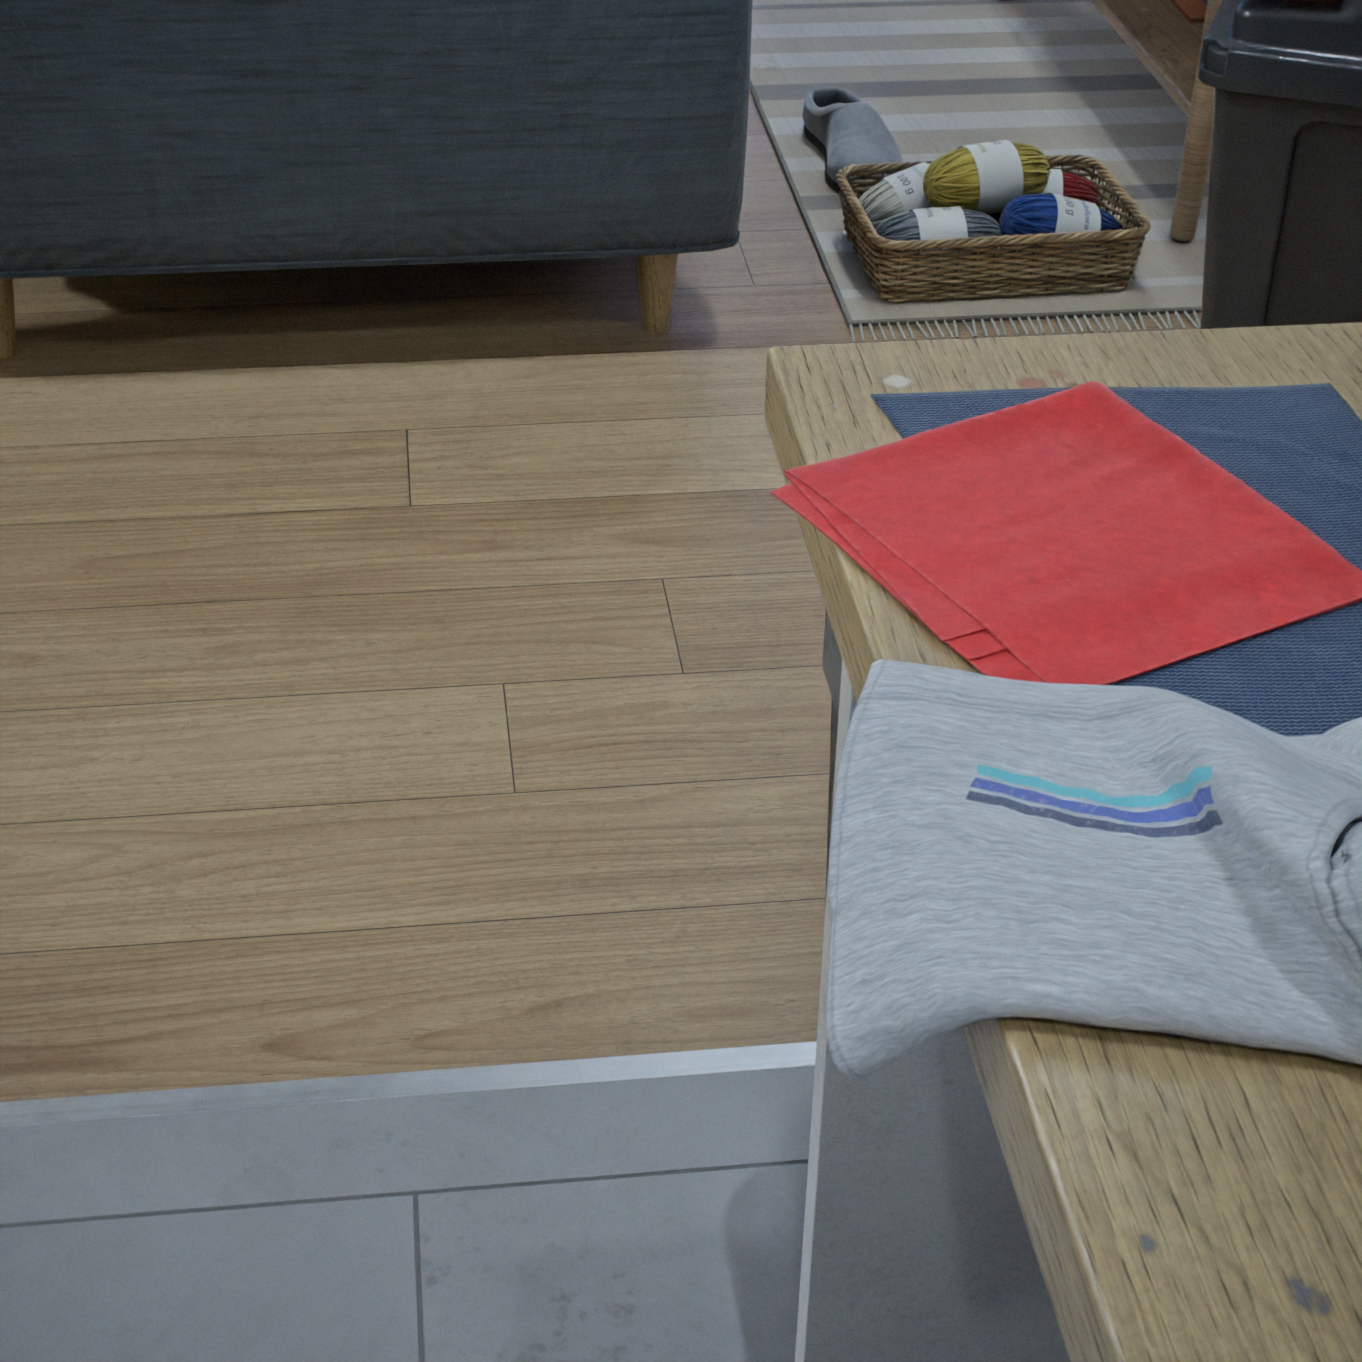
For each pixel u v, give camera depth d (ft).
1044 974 1.951
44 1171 5.060
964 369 2.984
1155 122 10.378
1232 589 2.527
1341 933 1.884
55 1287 4.793
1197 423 2.865
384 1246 4.898
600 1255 4.887
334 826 6.086
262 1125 5.185
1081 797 2.178
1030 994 1.943
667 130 7.869
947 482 2.699
